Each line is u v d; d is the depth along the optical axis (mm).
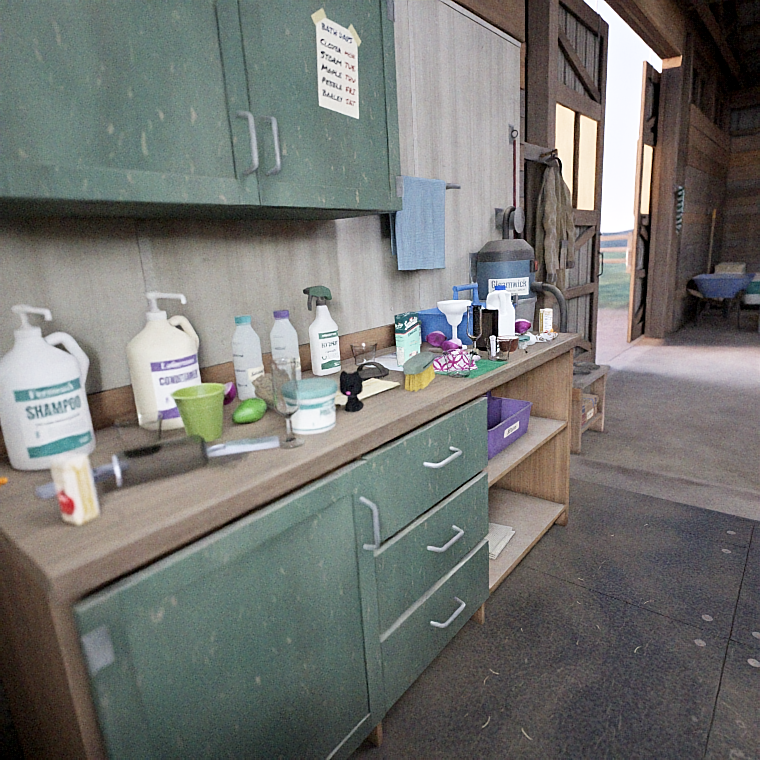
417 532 1345
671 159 5957
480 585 1673
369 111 1439
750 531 2219
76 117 884
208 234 1448
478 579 1656
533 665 1587
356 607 1182
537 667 1578
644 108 5616
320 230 1772
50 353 1026
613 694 1469
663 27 4982
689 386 4401
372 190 1475
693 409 3823
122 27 925
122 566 733
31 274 1131
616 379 4758
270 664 993
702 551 2101
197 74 1042
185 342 1219
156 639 800
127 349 1196
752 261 8959
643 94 5572
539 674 1552
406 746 1353
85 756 769
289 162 1244
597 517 2406
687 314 7443
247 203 1159
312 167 1301
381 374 1577
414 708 1464
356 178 1428
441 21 2172
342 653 1161
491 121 2578
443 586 1483
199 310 1452
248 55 1120
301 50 1236
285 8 1188
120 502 860
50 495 888
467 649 1666
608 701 1448
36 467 1018
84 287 1216
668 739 1328
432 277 2326
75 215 1127
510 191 2815
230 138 1115
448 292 2442
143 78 962
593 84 4380
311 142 1290
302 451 1035
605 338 6733
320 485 1039
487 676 1557
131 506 843
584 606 1828
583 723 1386
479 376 1541
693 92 7167
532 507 2314
